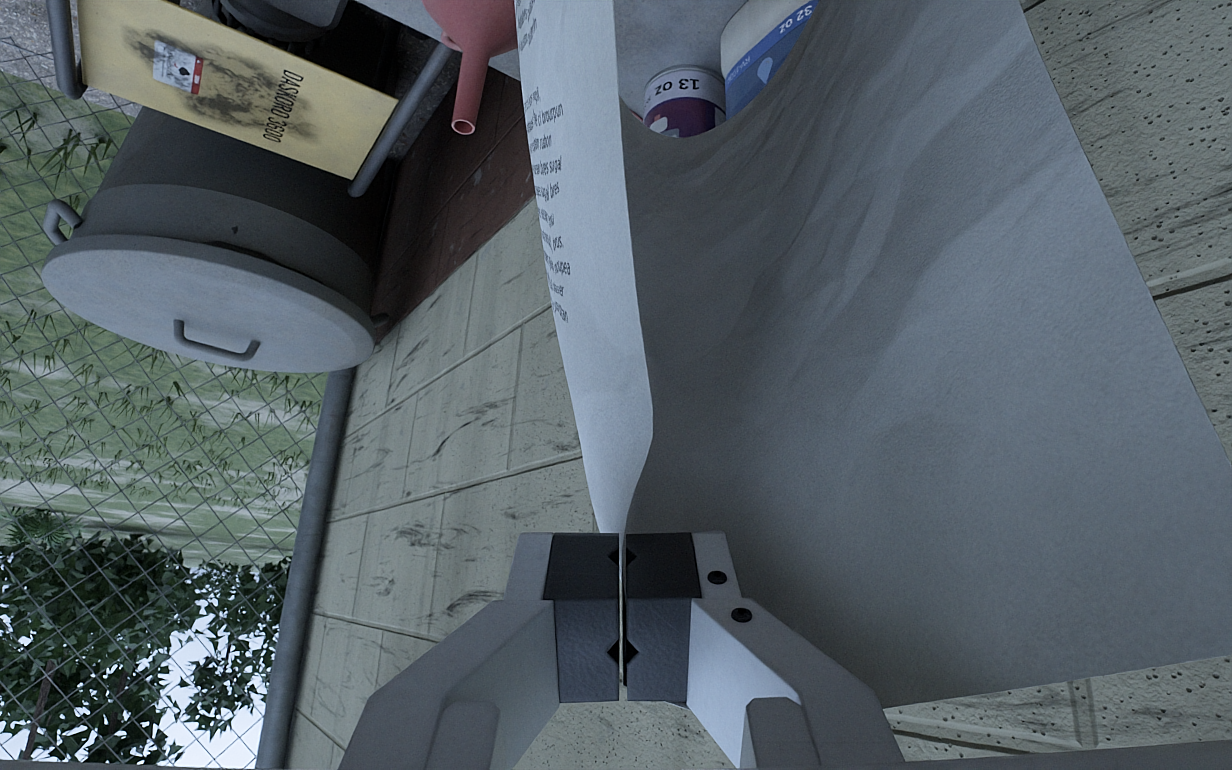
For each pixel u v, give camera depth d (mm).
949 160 94
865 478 89
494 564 777
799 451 105
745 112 250
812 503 97
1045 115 77
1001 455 69
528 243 930
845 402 99
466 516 877
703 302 170
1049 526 61
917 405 84
